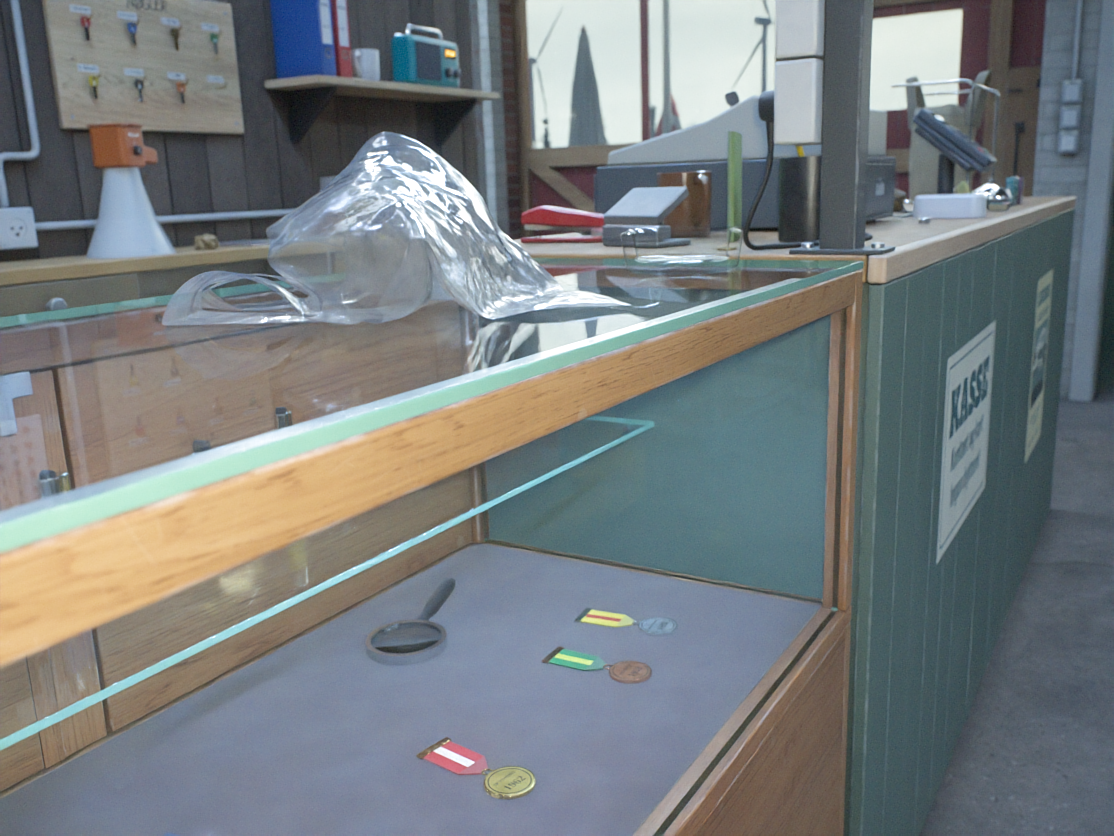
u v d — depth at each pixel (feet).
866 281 3.495
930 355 4.252
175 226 8.335
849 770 3.986
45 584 0.926
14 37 7.055
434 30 10.449
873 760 4.001
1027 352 7.201
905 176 16.188
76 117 7.444
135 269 7.064
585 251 4.124
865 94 3.440
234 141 8.763
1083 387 14.453
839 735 3.537
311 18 8.694
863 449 3.619
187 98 8.250
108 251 7.192
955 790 5.520
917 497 4.289
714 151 5.167
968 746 5.937
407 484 1.362
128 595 1.002
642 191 4.389
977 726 6.147
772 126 3.615
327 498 1.232
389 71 10.373
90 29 7.475
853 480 3.384
